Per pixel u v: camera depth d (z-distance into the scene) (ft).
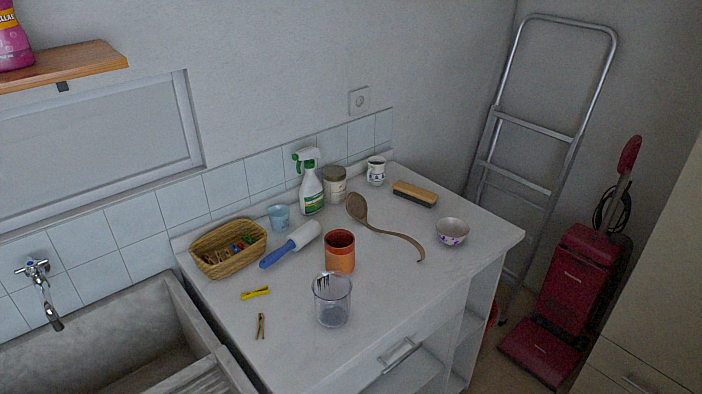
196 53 3.303
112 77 2.983
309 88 4.165
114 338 3.810
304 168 4.564
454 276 3.670
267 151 4.150
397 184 4.691
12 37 2.178
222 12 3.293
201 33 3.260
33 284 3.014
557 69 5.717
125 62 2.413
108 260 3.550
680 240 3.952
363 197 4.337
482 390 5.891
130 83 3.170
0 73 2.210
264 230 3.900
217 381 3.016
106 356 3.834
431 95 5.459
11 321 3.216
